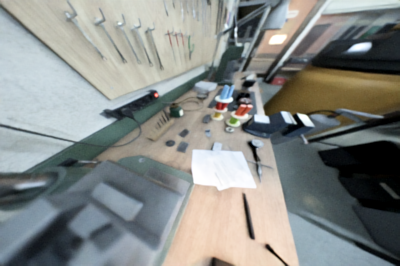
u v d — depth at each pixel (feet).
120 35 0.829
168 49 1.394
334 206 2.357
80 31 0.632
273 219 0.665
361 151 2.578
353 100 2.258
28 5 0.464
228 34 4.480
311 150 3.628
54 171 0.433
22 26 0.496
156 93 1.468
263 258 0.543
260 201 0.744
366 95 2.097
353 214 2.241
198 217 0.679
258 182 0.848
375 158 2.319
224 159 1.022
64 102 0.731
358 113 1.959
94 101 0.896
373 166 2.402
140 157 0.977
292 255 0.550
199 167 0.957
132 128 1.391
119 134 1.233
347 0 5.457
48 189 0.377
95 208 0.277
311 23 6.516
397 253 1.715
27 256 0.197
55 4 0.522
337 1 5.573
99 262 0.171
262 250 0.565
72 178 0.437
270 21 1.821
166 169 0.876
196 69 2.745
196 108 1.860
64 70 0.671
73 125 0.830
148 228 0.272
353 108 2.373
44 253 0.228
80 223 0.251
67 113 0.769
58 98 0.697
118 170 0.404
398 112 3.965
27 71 0.555
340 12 5.813
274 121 1.091
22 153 0.652
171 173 0.847
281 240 0.593
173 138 1.279
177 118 1.643
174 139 1.265
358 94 2.149
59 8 0.536
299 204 2.398
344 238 1.965
